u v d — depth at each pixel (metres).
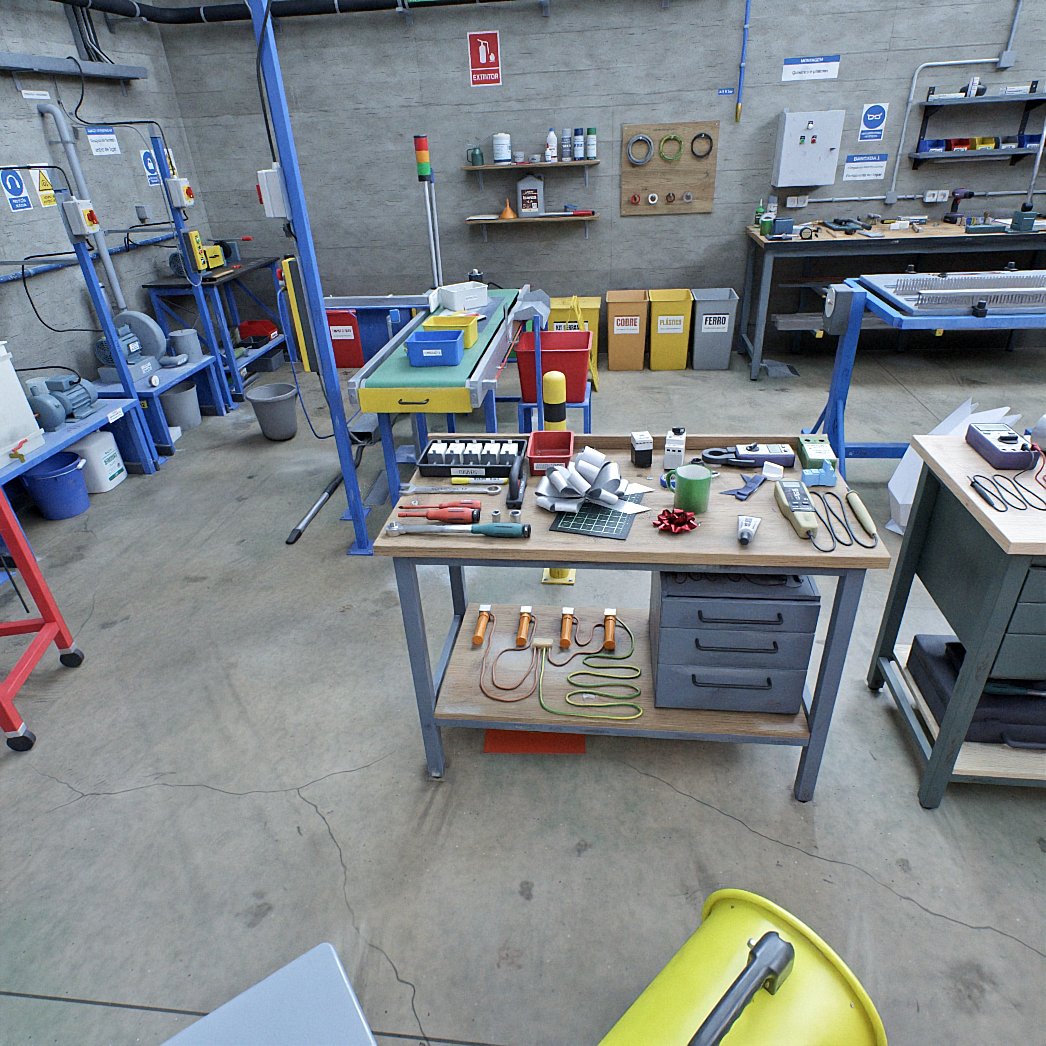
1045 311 2.656
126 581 2.933
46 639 2.286
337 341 5.348
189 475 3.834
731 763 1.971
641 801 1.875
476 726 1.843
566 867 1.719
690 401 4.480
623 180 4.861
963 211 4.647
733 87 4.536
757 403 4.395
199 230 5.236
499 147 4.710
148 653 2.513
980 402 4.239
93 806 1.943
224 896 1.694
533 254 5.193
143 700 2.302
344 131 4.927
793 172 4.544
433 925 1.609
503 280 5.312
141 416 3.862
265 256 5.429
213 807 1.921
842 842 1.745
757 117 4.603
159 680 2.384
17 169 3.650
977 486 1.553
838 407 3.214
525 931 1.588
